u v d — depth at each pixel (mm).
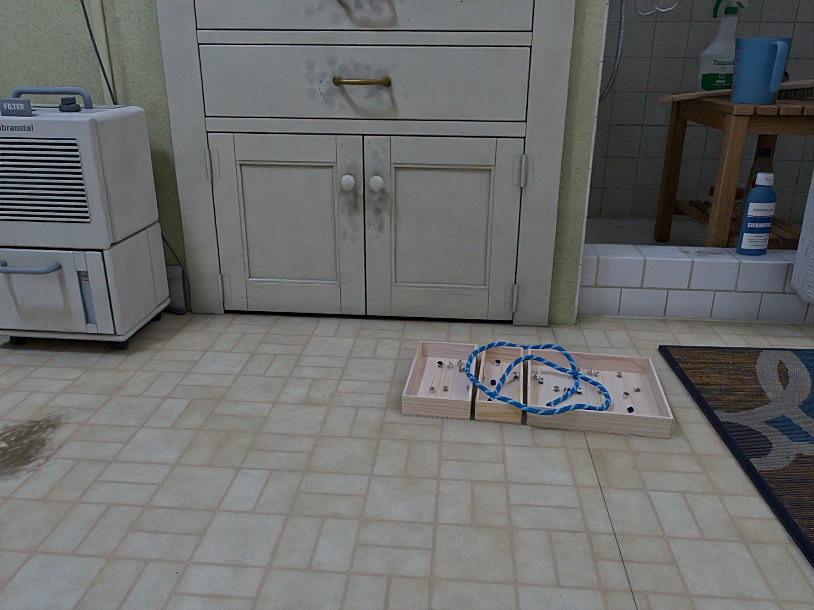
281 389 1269
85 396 1238
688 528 909
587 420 1131
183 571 828
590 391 1261
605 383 1291
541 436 1122
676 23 2163
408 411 1179
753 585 813
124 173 1350
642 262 1572
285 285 1580
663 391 1273
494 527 908
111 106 1382
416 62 1381
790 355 1401
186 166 1498
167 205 1555
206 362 1375
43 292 1351
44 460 1047
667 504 957
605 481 1006
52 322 1373
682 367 1345
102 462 1043
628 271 1583
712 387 1266
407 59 1381
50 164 1252
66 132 1230
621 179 2350
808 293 1427
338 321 1585
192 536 887
